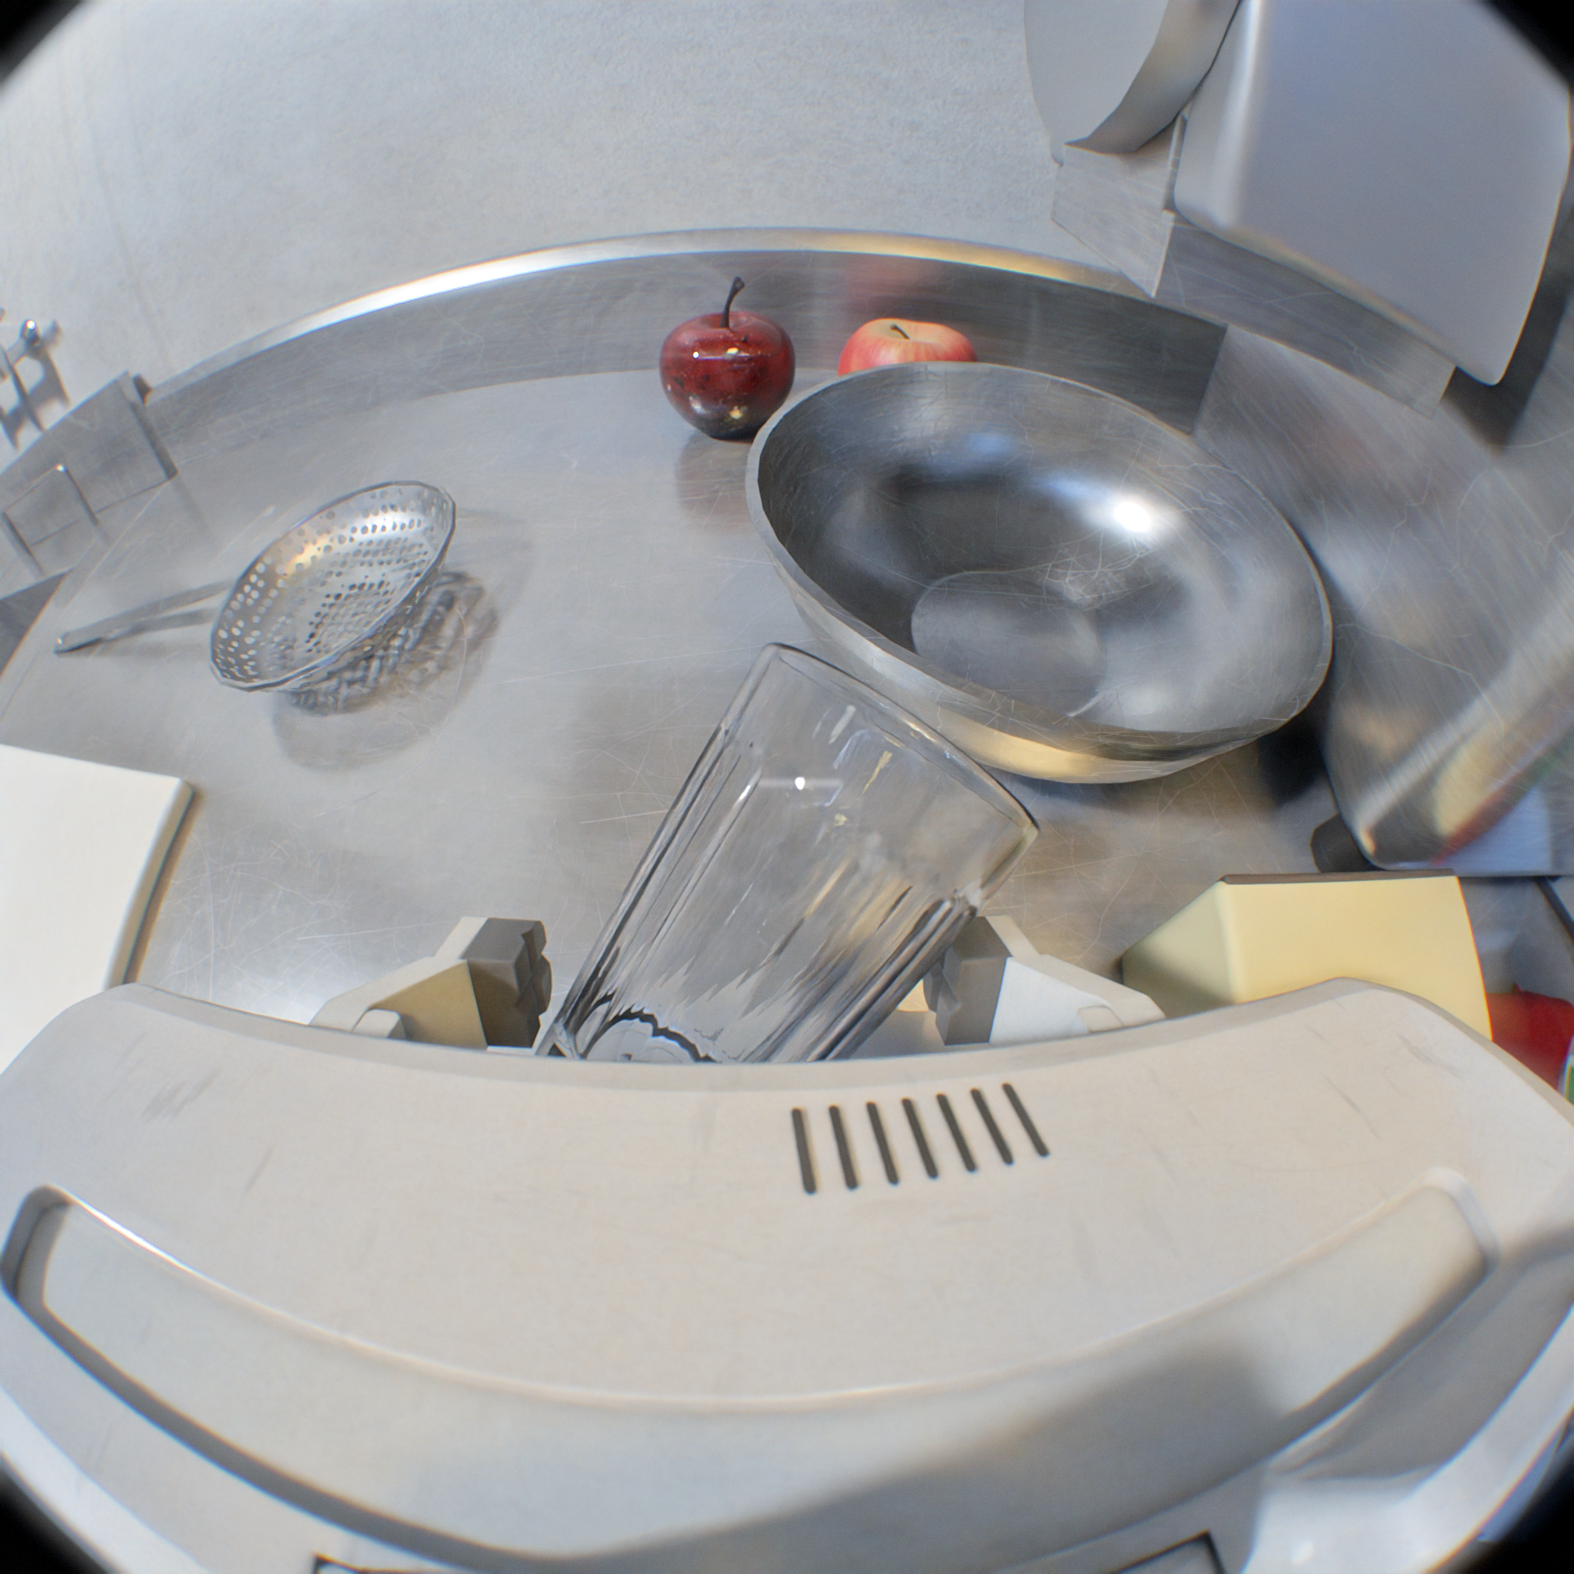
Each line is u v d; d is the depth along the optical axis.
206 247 0.260
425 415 0.390
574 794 0.215
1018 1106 0.055
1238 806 0.209
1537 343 0.051
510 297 0.345
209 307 0.312
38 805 0.197
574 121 0.253
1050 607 0.261
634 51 0.211
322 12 0.116
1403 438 0.119
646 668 0.244
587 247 0.323
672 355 0.286
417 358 0.379
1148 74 0.053
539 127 0.253
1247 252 0.079
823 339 0.372
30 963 0.150
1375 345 0.082
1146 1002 0.082
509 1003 0.096
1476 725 0.106
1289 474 0.186
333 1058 0.055
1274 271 0.080
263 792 0.216
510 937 0.101
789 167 0.286
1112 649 0.246
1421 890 0.124
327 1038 0.058
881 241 0.312
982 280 0.320
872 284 0.334
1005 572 0.272
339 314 0.338
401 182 0.270
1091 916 0.189
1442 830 0.127
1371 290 0.062
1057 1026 0.091
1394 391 0.089
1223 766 0.218
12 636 0.464
